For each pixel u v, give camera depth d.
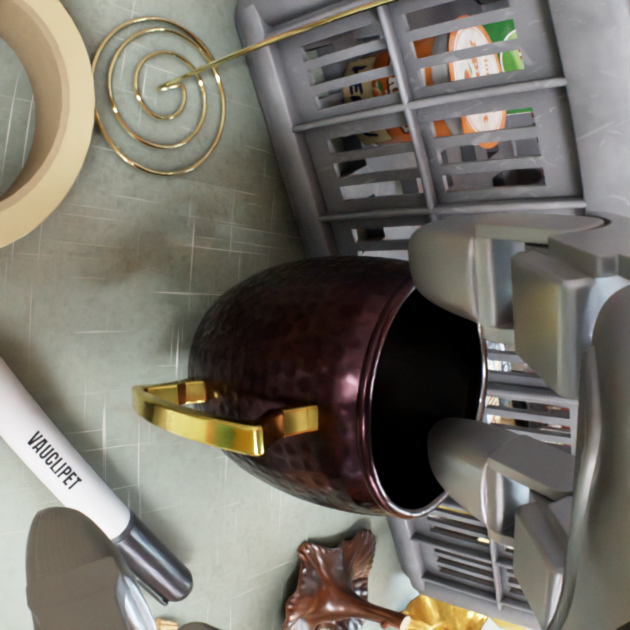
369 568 0.331
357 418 0.154
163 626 0.217
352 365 0.158
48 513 0.089
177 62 0.219
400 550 0.364
